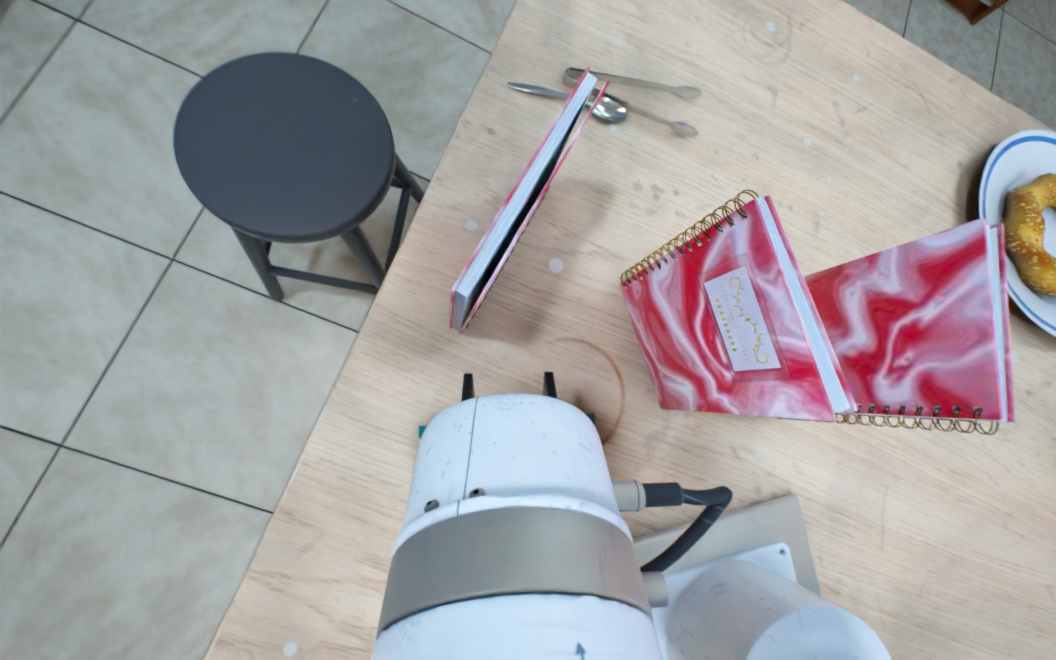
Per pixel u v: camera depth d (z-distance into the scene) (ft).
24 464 2.662
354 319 3.206
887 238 1.335
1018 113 1.557
